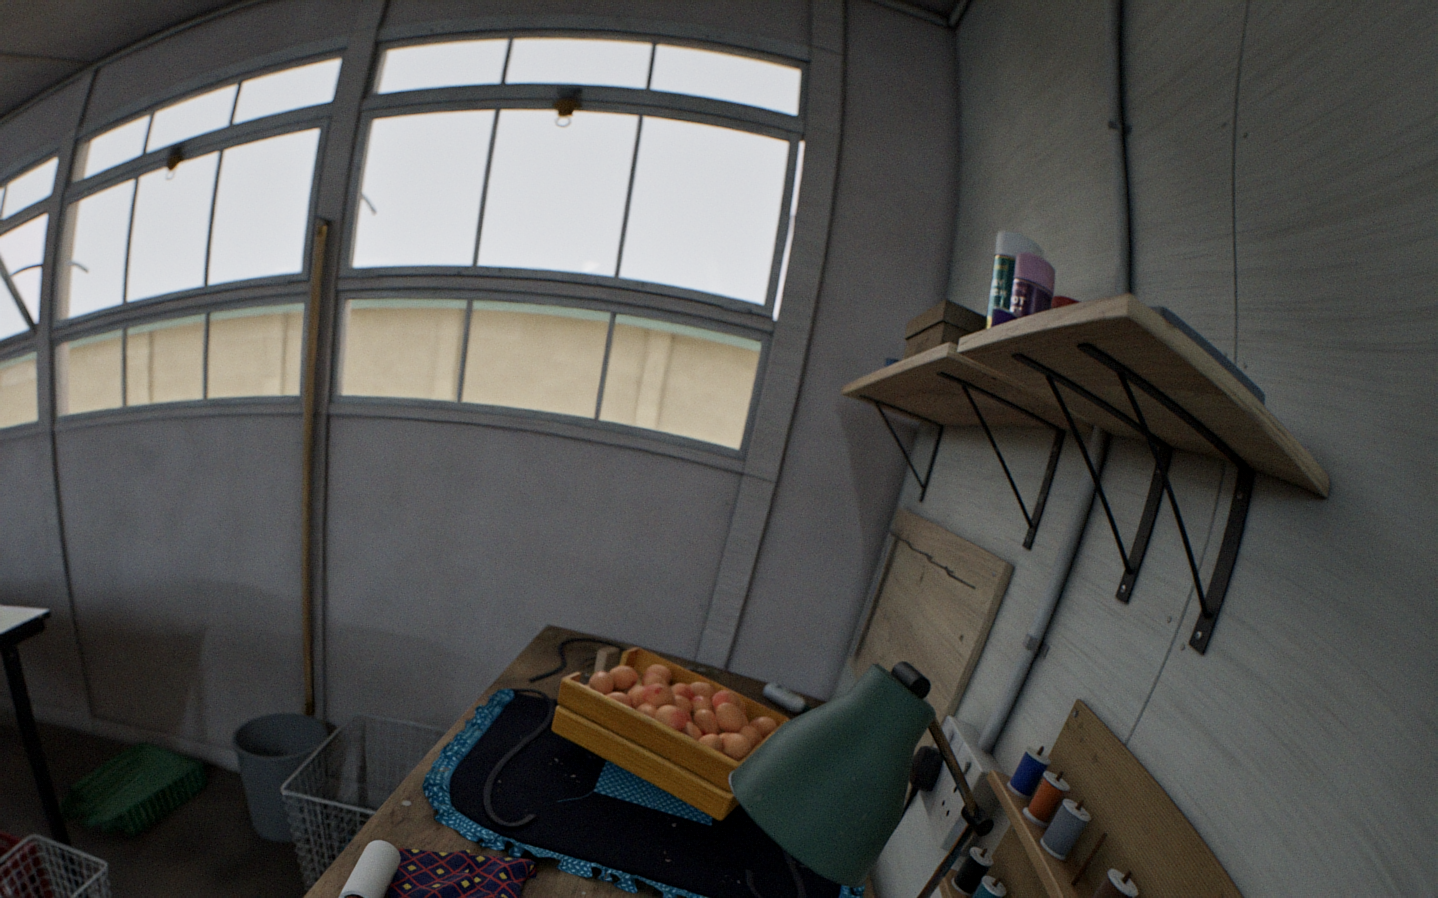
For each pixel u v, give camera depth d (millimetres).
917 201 747
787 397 1196
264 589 1938
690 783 1019
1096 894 391
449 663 1923
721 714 1030
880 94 532
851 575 1414
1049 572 584
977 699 763
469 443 1503
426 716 2059
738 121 750
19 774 2304
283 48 709
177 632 2134
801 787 500
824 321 1058
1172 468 319
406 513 1670
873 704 474
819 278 983
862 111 603
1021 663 621
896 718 466
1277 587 211
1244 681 267
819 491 1319
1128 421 324
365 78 810
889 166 705
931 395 720
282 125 939
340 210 1126
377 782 2175
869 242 881
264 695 2195
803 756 500
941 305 523
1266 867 243
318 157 1017
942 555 917
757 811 527
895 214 800
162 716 2398
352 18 622
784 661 1610
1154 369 192
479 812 990
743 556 1469
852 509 1316
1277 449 136
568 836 971
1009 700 651
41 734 2545
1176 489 320
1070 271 385
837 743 487
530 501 1560
